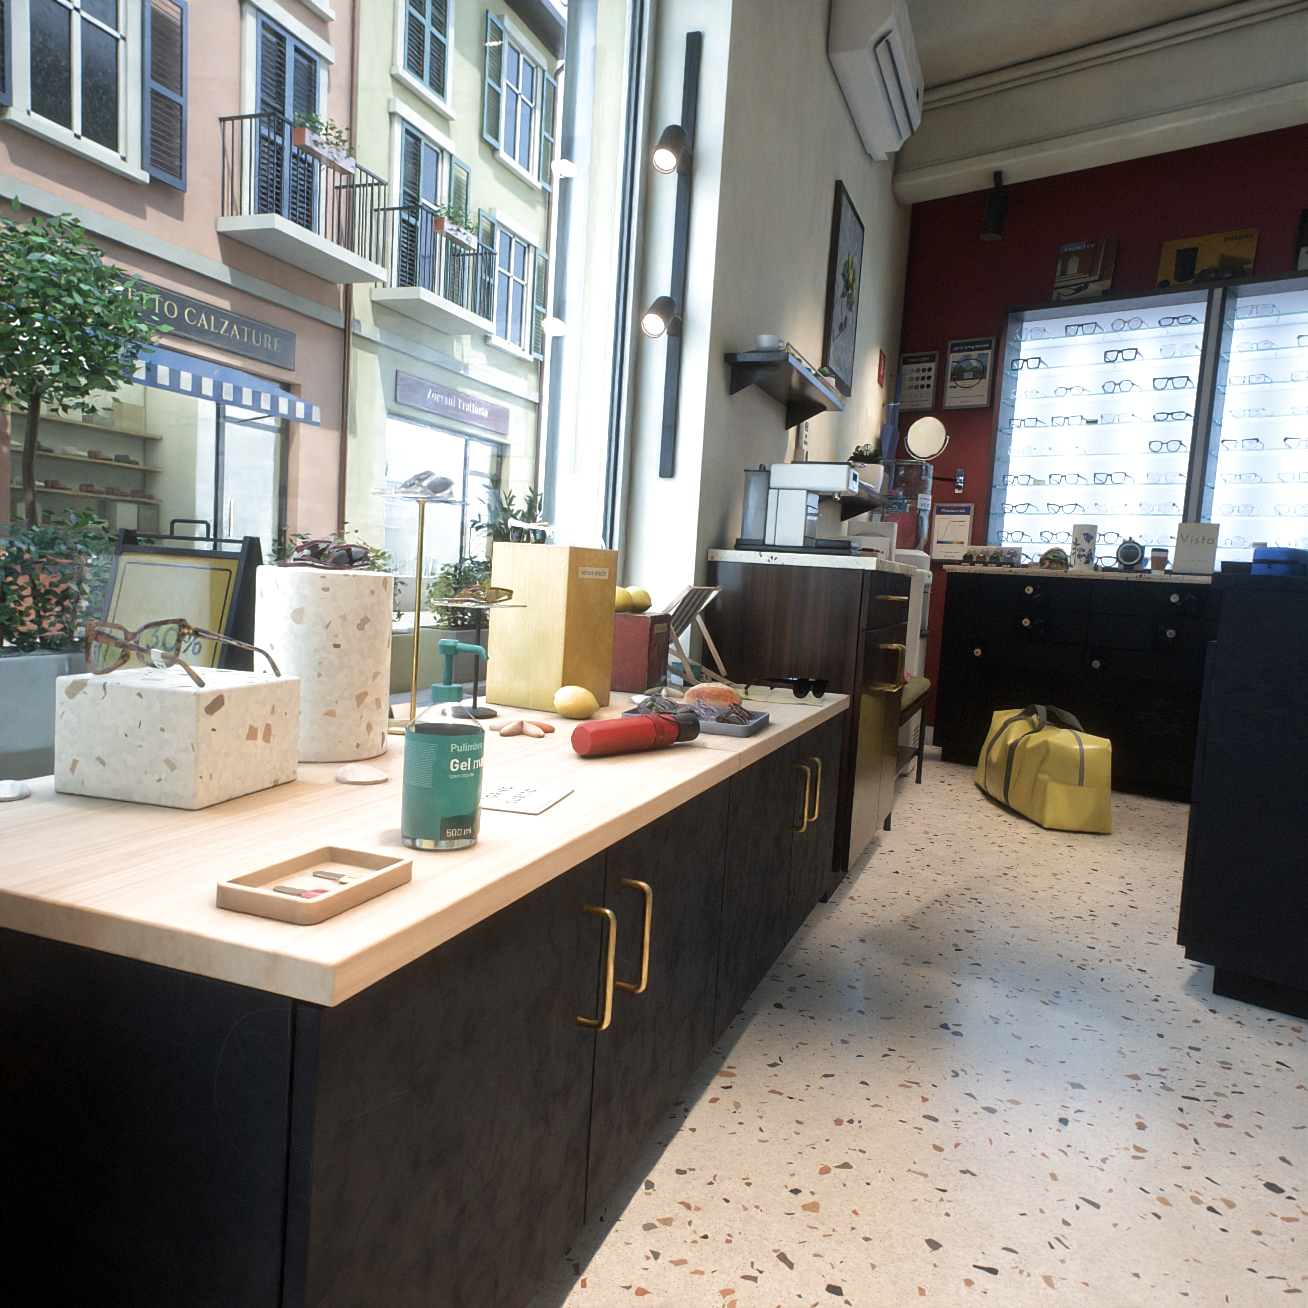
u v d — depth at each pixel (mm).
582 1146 1120
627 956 1199
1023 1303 1199
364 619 1290
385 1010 742
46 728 3320
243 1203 699
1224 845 2122
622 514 2579
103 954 735
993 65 4339
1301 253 4231
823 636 2546
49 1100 761
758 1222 1309
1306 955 2040
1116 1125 1611
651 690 2168
